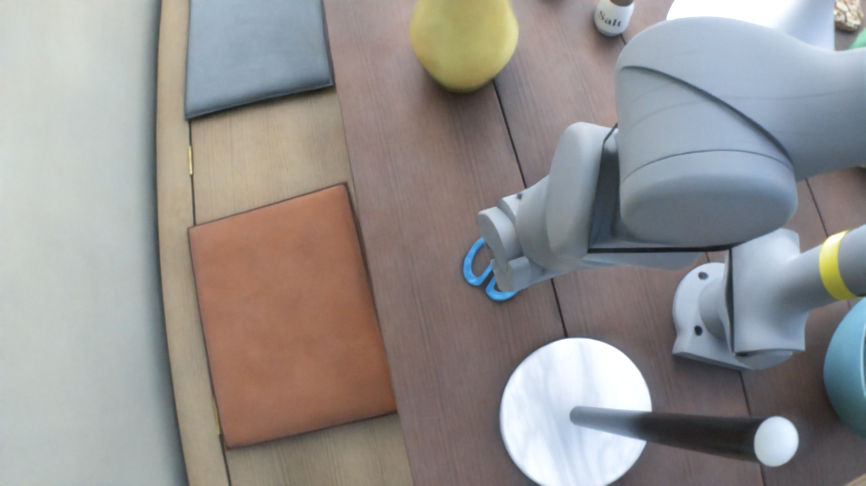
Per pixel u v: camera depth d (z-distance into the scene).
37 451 0.477
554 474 0.469
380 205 0.564
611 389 0.489
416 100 0.597
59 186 0.637
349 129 0.590
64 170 0.655
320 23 0.966
